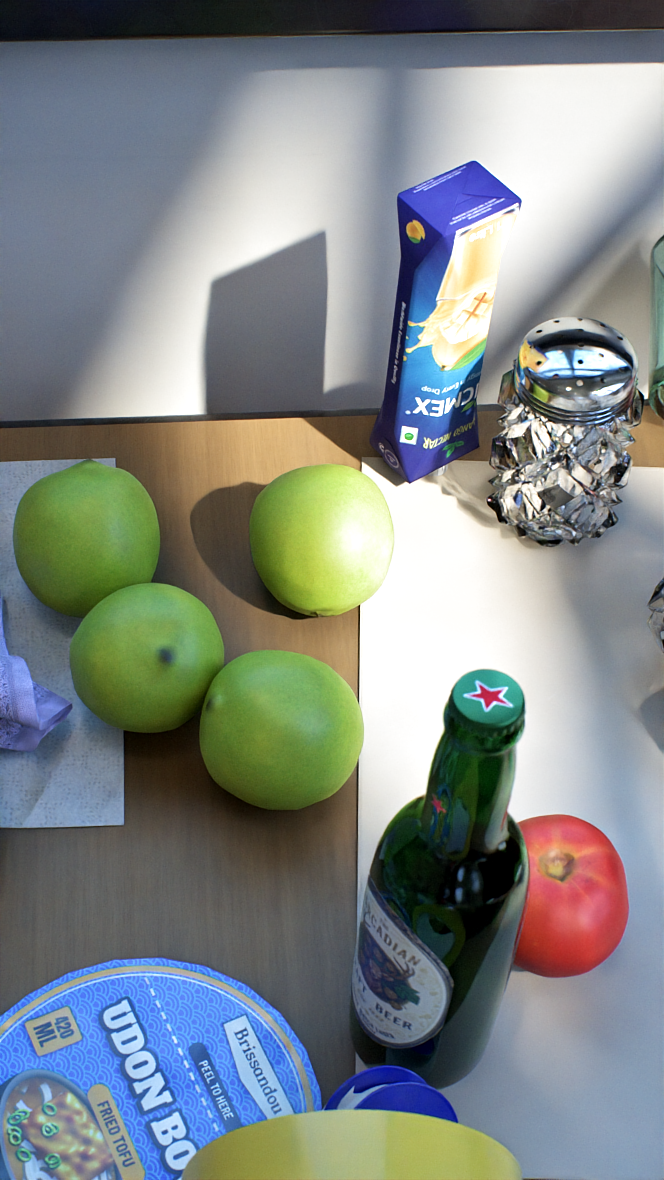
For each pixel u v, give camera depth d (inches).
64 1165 28.00
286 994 30.06
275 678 30.78
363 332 40.20
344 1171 23.37
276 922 30.90
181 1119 28.58
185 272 38.54
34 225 37.30
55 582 33.25
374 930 26.14
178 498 36.97
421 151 36.77
